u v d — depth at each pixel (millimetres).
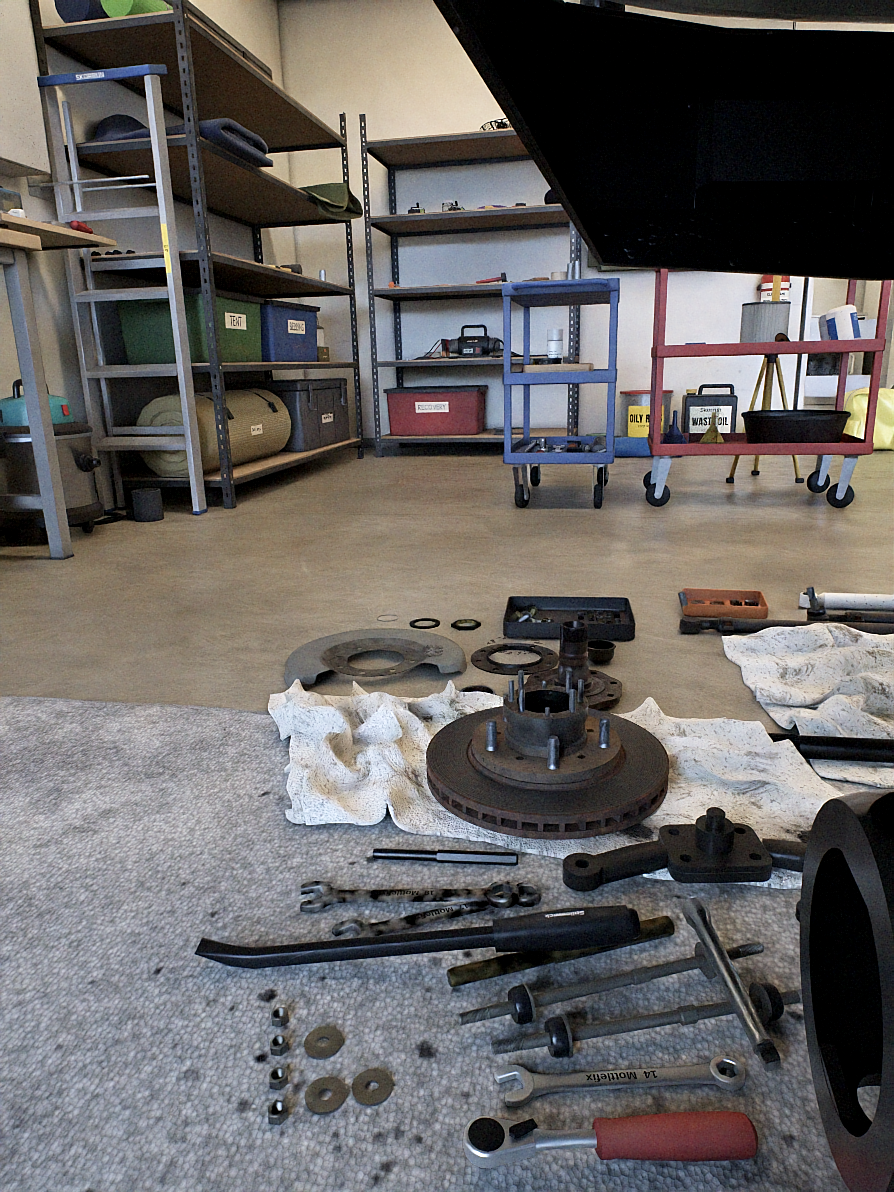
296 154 5066
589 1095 602
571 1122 581
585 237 832
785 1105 589
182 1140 575
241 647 1606
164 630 1725
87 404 3075
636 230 936
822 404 6879
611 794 941
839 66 902
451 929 738
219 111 3826
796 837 908
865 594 1729
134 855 916
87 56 3121
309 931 785
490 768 991
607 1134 543
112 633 1714
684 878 832
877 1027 347
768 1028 657
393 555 2350
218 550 2478
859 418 4489
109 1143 574
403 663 1446
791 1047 638
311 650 1498
